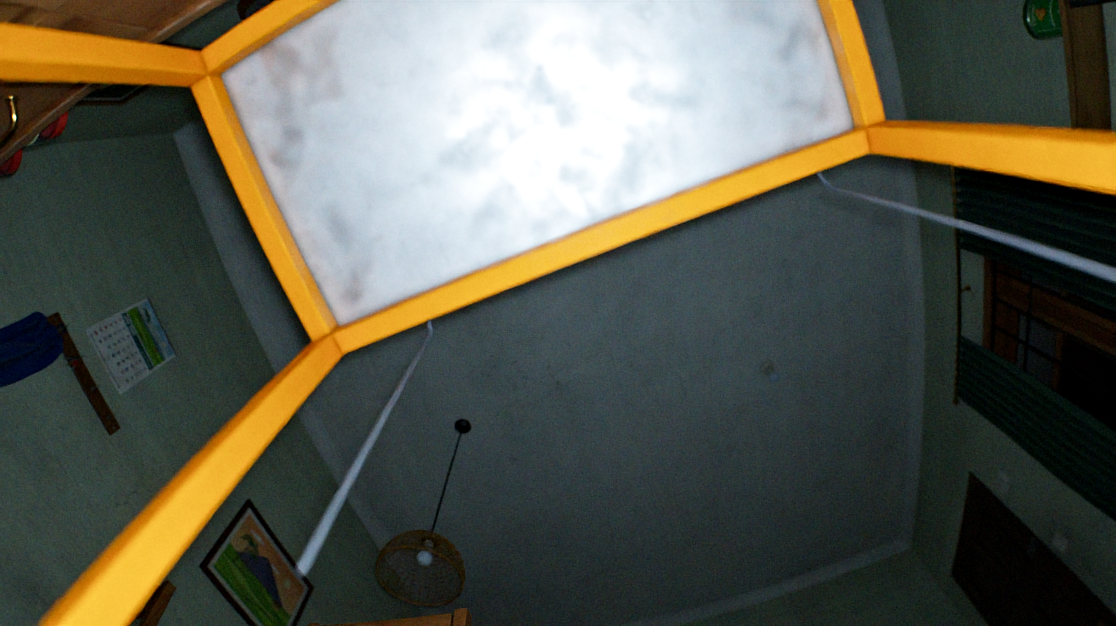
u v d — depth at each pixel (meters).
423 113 0.566
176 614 1.553
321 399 2.911
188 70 0.476
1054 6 1.043
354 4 0.520
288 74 0.546
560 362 2.814
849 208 2.510
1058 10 1.034
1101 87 1.068
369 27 0.530
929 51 1.890
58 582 1.147
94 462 1.453
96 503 1.403
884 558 3.323
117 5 0.411
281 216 0.600
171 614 1.531
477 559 3.337
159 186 2.144
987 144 0.346
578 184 0.595
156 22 0.494
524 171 0.590
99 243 1.717
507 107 0.565
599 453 3.018
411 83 0.554
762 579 3.441
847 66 0.516
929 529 2.978
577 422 2.944
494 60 0.546
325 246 0.619
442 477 3.090
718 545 3.299
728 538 3.277
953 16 1.648
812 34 0.527
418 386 2.871
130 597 0.245
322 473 2.915
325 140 0.575
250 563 2.058
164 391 1.909
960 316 2.193
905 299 2.682
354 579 2.823
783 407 2.918
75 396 1.451
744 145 0.576
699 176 0.590
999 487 2.098
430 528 3.242
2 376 1.135
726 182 0.561
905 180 2.417
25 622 0.988
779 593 3.427
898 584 3.065
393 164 0.586
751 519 3.220
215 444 0.391
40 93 0.481
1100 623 1.395
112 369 1.650
